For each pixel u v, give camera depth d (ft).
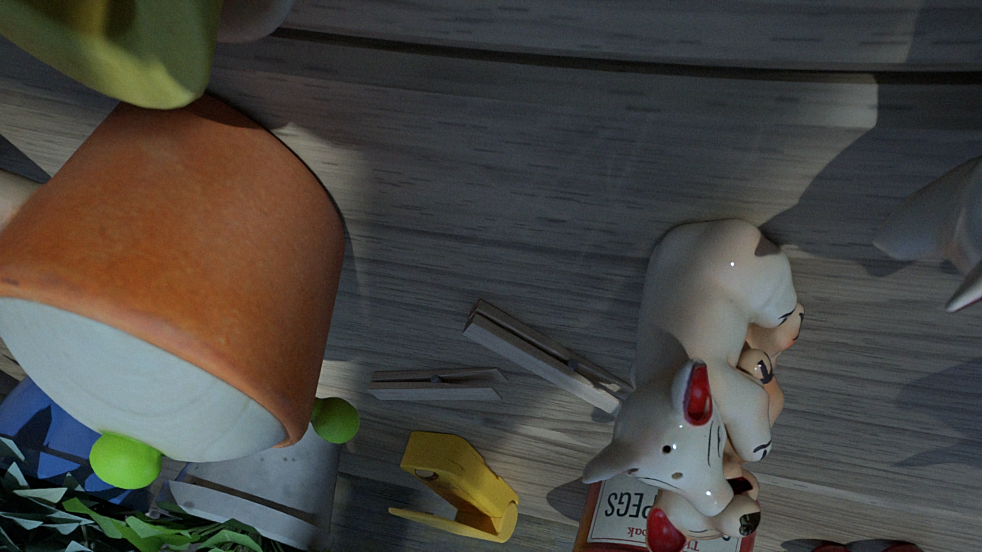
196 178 0.409
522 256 0.517
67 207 0.383
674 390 0.364
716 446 0.399
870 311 0.469
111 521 1.083
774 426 0.688
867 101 0.331
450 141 0.419
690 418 0.379
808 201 0.389
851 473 0.752
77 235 0.374
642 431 0.393
